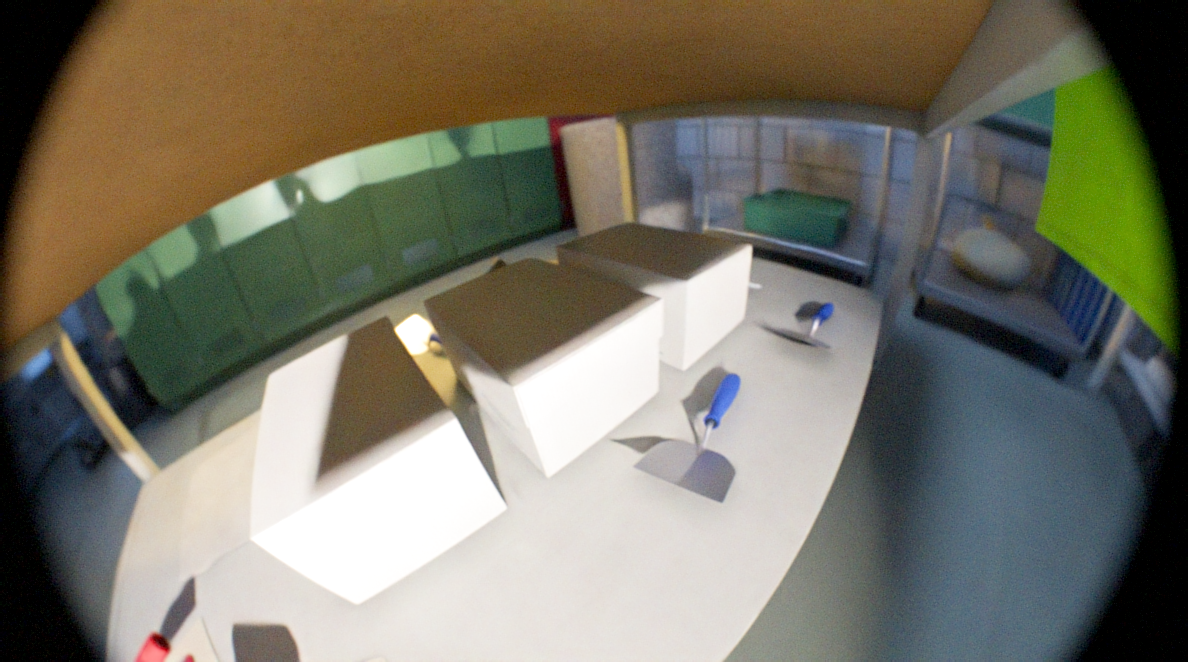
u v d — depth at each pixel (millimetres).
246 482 378
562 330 391
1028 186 571
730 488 354
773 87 507
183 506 298
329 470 227
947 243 1069
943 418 529
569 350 354
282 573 256
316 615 221
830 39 199
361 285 1493
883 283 1162
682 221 1793
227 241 931
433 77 295
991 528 270
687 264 522
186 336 866
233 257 975
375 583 257
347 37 135
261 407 903
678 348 539
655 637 224
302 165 515
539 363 340
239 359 1106
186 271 807
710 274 504
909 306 975
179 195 223
